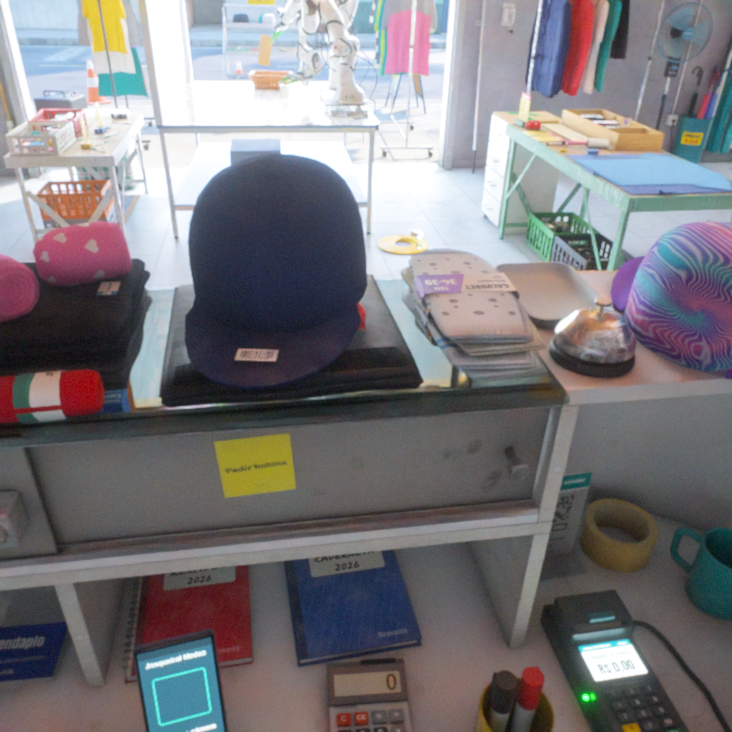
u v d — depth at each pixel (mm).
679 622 829
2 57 4784
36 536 591
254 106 4358
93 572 618
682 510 974
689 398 887
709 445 907
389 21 5717
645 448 945
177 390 545
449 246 4162
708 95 5557
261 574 879
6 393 510
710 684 757
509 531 680
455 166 5833
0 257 555
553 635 784
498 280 661
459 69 5328
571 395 597
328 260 554
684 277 614
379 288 739
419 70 5960
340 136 6832
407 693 739
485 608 840
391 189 5221
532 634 809
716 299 592
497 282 656
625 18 4920
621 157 3278
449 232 4386
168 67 4314
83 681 743
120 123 4474
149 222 4423
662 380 611
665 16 5455
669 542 946
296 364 535
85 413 529
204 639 625
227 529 634
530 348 594
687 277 611
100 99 8091
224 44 7452
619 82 5681
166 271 3721
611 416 928
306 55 4483
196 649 624
